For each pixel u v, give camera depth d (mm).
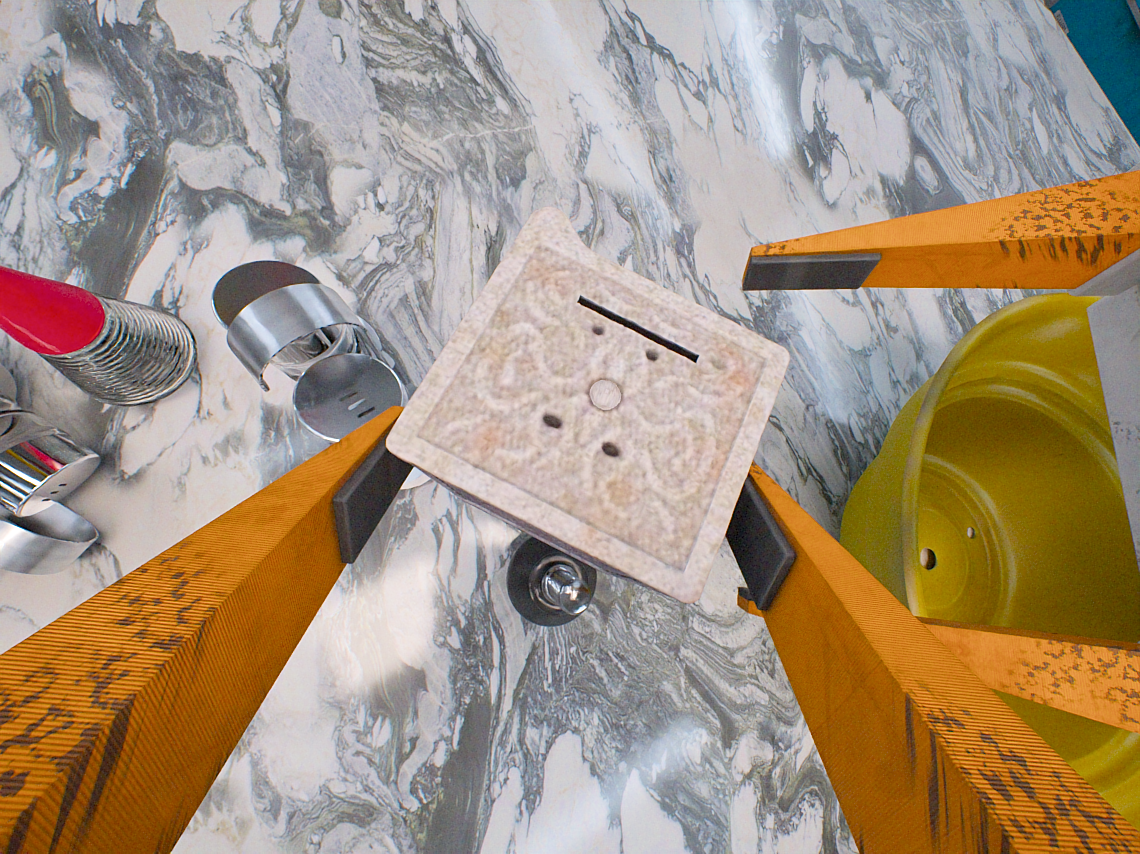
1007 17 521
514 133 339
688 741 281
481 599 270
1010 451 334
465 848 243
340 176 302
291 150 297
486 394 80
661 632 290
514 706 263
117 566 233
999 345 270
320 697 242
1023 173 471
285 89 305
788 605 71
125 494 240
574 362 85
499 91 343
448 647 261
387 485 82
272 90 303
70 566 229
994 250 106
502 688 263
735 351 89
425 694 253
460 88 336
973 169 453
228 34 303
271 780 230
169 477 246
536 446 79
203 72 294
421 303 297
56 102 270
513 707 262
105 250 261
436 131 325
